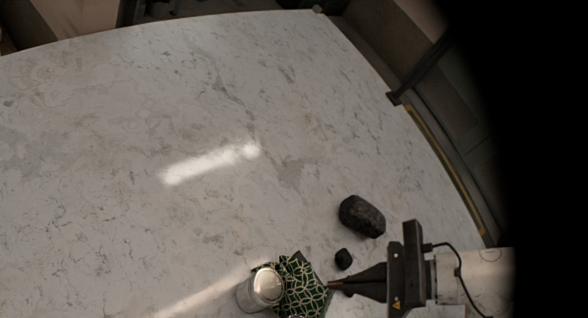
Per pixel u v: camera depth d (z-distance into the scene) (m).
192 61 0.935
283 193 0.803
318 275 0.738
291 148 0.849
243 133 0.857
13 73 0.904
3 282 0.730
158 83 0.901
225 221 0.776
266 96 0.905
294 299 0.639
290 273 0.723
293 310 0.651
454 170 1.899
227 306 0.717
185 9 2.230
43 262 0.743
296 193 0.805
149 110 0.869
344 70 0.979
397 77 2.185
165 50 0.946
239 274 0.738
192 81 0.908
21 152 0.824
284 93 0.914
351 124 0.894
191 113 0.871
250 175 0.816
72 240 0.758
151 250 0.753
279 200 0.797
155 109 0.871
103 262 0.744
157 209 0.782
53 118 0.856
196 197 0.793
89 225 0.769
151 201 0.788
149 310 0.714
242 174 0.816
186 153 0.830
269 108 0.890
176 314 0.712
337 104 0.917
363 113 0.915
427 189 0.833
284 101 0.903
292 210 0.789
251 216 0.781
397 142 0.886
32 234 0.762
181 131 0.851
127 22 1.262
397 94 0.923
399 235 0.776
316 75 0.954
